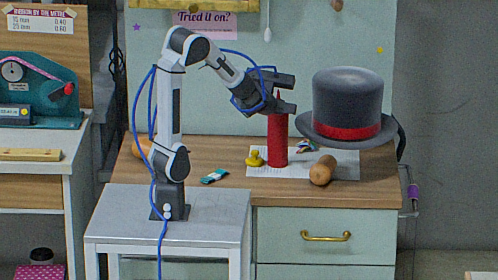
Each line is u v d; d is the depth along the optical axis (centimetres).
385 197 349.6
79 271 365.0
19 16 362.2
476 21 474.7
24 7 361.2
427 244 513.2
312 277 358.5
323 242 354.0
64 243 394.1
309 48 370.1
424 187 502.3
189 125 377.8
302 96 376.3
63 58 368.3
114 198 330.8
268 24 366.3
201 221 322.4
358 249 355.7
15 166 340.7
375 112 346.3
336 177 358.8
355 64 373.2
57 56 368.0
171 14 363.1
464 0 470.9
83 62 369.2
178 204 319.9
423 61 480.0
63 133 358.9
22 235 392.0
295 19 366.2
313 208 349.4
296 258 355.6
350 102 340.5
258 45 368.7
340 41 369.9
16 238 392.3
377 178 359.9
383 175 361.9
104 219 320.3
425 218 508.1
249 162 361.1
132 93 372.4
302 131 348.2
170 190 318.1
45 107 365.6
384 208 350.0
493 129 493.7
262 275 357.1
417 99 486.3
